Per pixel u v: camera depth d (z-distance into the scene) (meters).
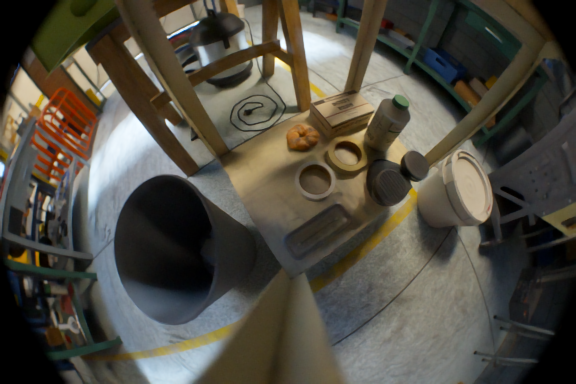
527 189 0.268
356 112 0.448
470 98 0.667
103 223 0.624
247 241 0.478
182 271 0.440
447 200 0.451
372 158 0.462
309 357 0.062
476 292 0.463
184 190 0.358
